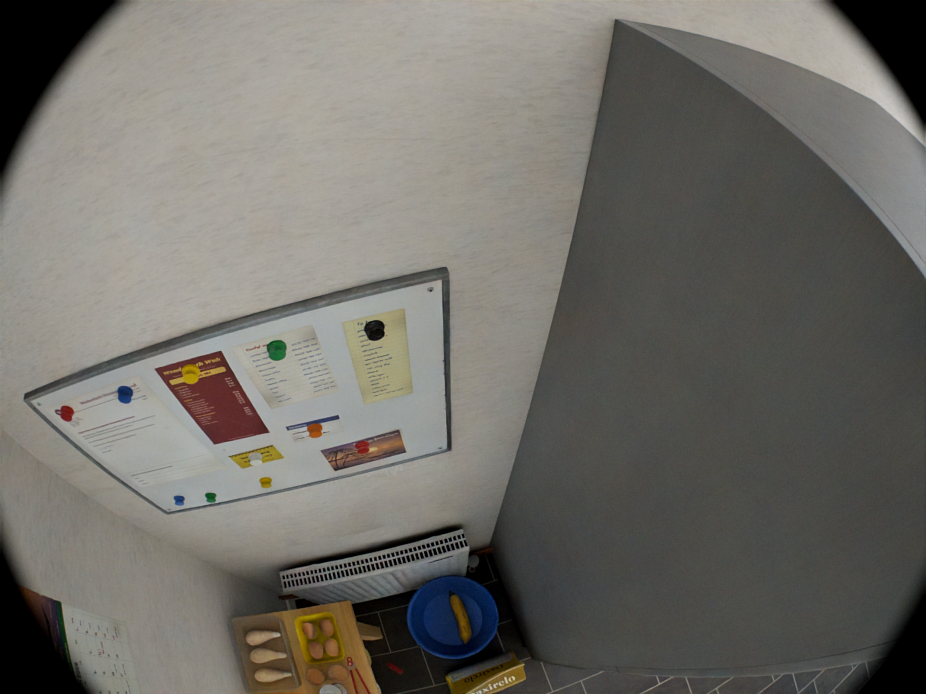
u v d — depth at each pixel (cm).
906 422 16.7
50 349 37.9
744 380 31.6
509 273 57.1
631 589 59.2
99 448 54.4
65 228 28.8
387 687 161.7
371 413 71.2
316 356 56.3
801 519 26.6
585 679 165.4
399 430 78.4
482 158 42.1
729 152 26.5
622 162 39.8
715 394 35.6
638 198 39.3
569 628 95.6
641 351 46.1
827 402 23.3
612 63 35.0
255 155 33.7
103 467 58.3
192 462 66.2
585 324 57.4
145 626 67.2
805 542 26.1
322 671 104.2
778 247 25.0
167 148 29.1
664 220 36.6
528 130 40.8
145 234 34.5
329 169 37.8
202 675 79.7
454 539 137.6
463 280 55.6
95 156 25.7
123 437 54.7
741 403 32.5
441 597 169.9
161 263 37.9
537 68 35.2
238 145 32.2
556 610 103.8
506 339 68.5
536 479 95.4
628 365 49.4
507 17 30.2
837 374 22.1
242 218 38.2
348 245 45.7
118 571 66.6
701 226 32.2
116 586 63.4
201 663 82.6
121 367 44.6
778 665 28.2
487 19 30.0
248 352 51.4
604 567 68.1
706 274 33.3
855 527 20.9
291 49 27.2
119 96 22.9
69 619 42.9
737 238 28.7
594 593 74.8
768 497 30.4
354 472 86.9
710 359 35.4
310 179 37.9
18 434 44.6
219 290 43.8
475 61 33.2
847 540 21.6
